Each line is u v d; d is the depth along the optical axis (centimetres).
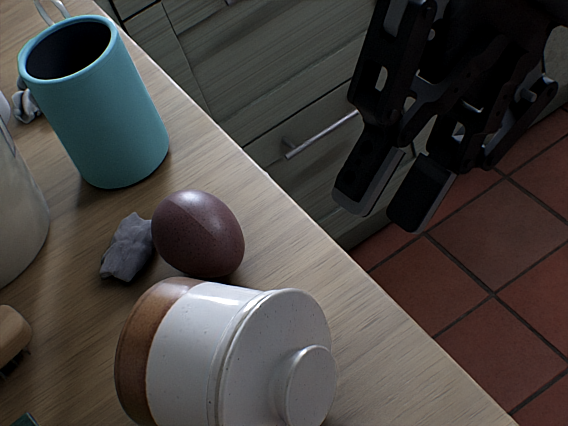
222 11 141.8
